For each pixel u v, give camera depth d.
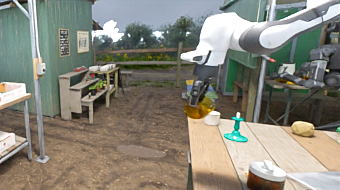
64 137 2.959
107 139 2.814
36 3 3.438
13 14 3.785
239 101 3.993
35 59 2.133
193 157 0.976
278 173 0.697
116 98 4.777
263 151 0.986
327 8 0.543
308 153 0.946
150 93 5.007
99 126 3.263
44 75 3.642
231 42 0.688
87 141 2.794
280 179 0.685
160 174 2.019
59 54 3.768
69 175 2.096
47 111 3.765
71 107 3.513
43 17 3.412
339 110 3.245
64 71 3.968
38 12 3.450
